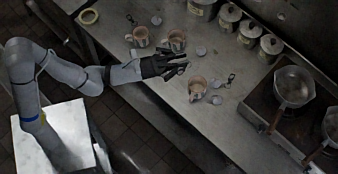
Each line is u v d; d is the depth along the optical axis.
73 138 1.665
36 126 1.367
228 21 1.780
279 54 1.831
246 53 1.833
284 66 1.533
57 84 2.664
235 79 1.771
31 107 1.232
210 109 1.707
